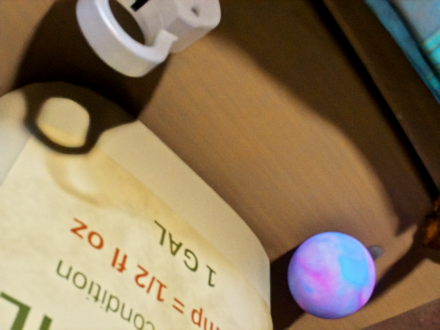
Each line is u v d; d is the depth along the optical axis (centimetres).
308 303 21.4
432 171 21.4
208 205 20.9
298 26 18.3
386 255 24.2
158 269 16.4
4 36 19.2
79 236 14.6
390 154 21.0
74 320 12.9
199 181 21.3
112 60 12.4
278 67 19.2
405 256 24.1
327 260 21.0
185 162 21.9
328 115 20.2
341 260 21.0
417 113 19.9
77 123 17.8
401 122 20.3
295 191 22.4
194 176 21.2
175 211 18.9
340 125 20.4
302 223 23.3
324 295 20.9
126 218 16.5
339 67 19.1
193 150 21.5
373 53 18.7
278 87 19.7
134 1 14.4
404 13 15.8
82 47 19.3
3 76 20.1
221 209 21.6
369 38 18.3
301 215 23.1
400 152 20.9
